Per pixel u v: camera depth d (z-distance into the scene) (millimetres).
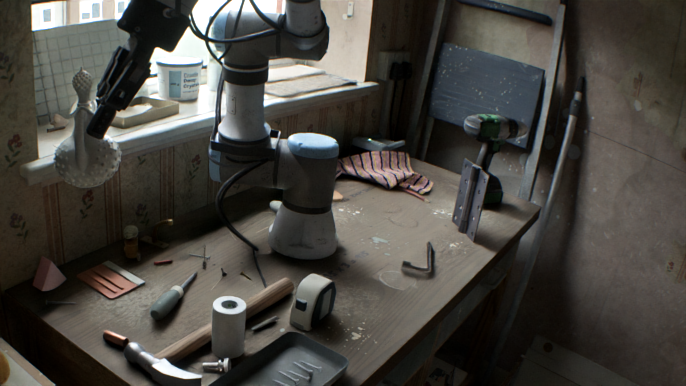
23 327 958
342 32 1484
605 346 1636
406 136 1852
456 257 1104
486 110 1523
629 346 1572
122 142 960
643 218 1396
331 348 843
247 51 852
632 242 1450
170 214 1174
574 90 1393
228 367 776
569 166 1506
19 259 937
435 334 1094
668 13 1077
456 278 1034
